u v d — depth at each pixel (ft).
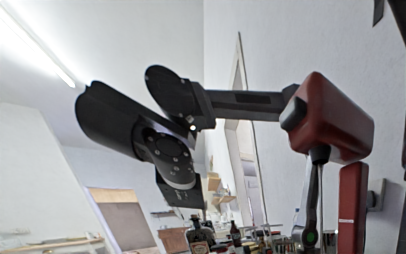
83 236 8.323
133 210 17.989
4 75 5.231
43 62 4.920
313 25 1.426
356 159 0.764
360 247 0.911
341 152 0.650
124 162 11.843
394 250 1.299
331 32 1.300
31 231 7.269
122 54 4.866
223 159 6.584
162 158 0.663
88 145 10.150
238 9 2.495
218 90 0.725
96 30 4.219
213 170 10.455
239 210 6.193
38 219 7.329
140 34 4.385
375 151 1.234
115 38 4.434
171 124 0.667
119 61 5.068
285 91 0.872
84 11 3.829
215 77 4.570
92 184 11.038
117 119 0.569
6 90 5.786
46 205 7.397
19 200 6.923
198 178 0.937
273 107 0.869
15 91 5.856
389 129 1.114
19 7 3.675
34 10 3.744
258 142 3.103
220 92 0.726
